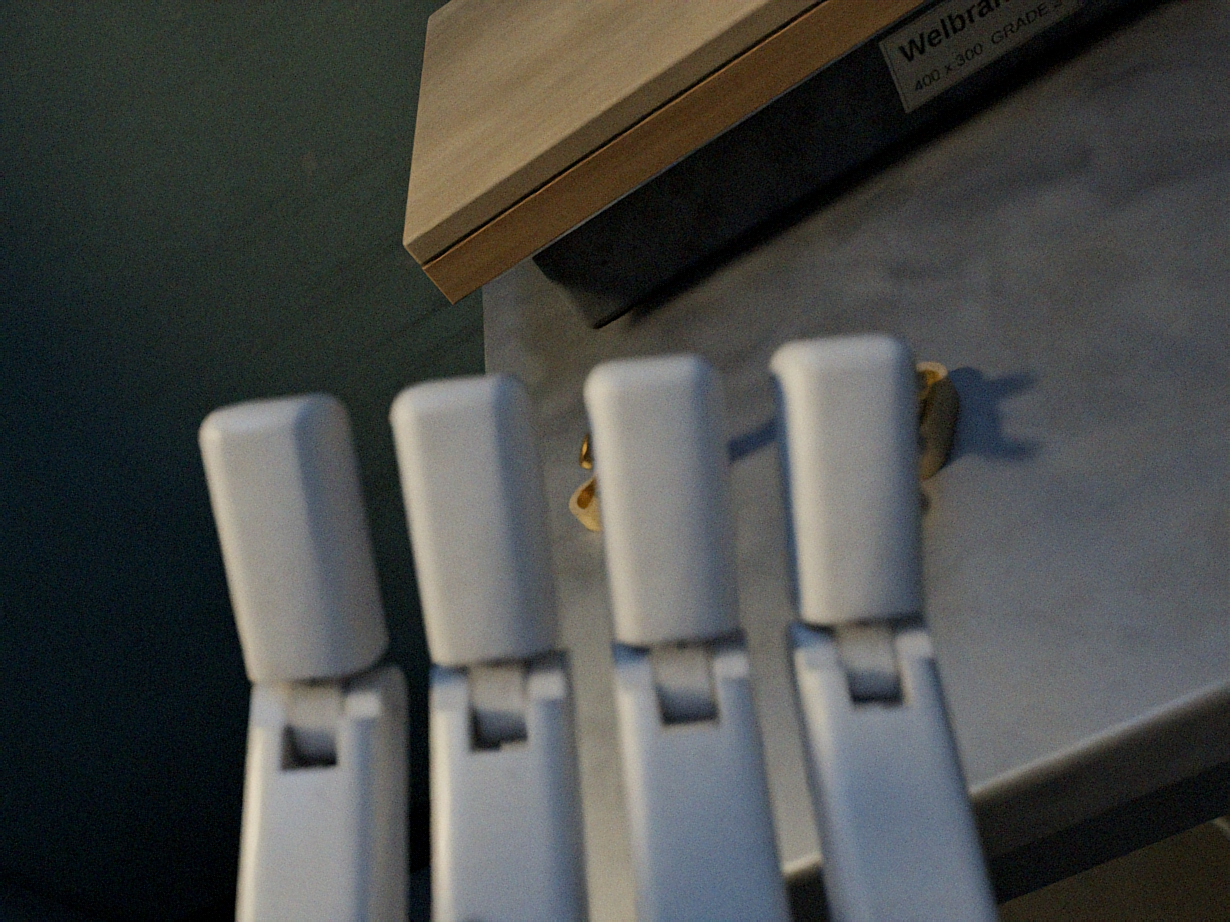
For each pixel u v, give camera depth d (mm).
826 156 351
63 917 1228
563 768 95
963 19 324
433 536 94
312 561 94
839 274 324
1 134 615
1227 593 186
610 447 93
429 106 424
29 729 1001
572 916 89
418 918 1242
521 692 100
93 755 1043
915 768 92
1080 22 330
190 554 873
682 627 97
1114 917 821
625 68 314
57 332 712
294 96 627
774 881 89
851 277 319
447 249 328
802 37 296
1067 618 201
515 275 468
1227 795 294
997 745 192
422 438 92
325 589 95
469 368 784
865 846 90
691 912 88
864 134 347
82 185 644
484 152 337
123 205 657
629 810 94
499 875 90
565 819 93
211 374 754
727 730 95
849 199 350
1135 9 329
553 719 97
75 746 1029
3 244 663
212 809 1140
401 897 98
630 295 378
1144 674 185
